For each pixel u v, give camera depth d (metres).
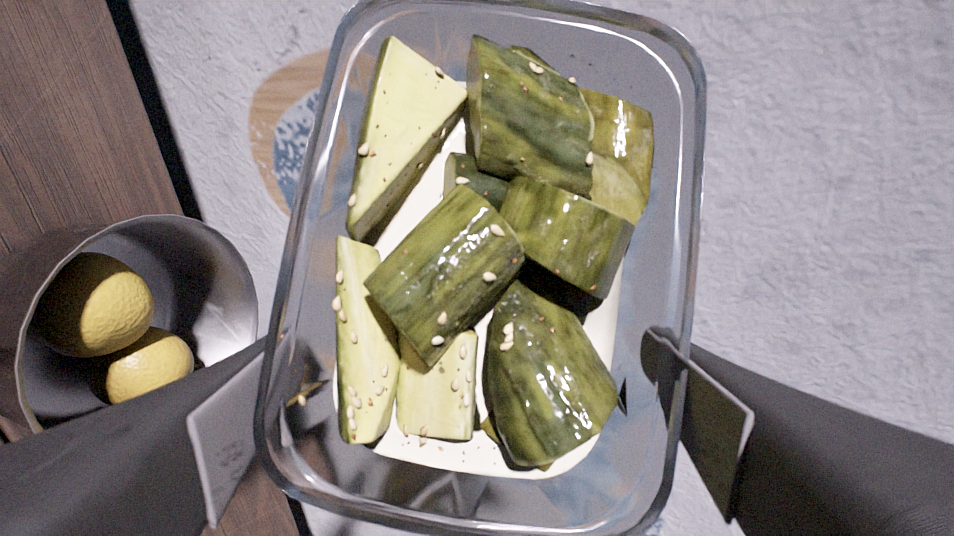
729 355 0.242
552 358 0.117
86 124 0.219
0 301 0.176
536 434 0.112
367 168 0.114
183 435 0.076
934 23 0.161
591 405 0.113
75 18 0.210
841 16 0.168
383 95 0.114
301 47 0.240
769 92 0.185
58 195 0.212
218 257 0.248
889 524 0.054
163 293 0.263
